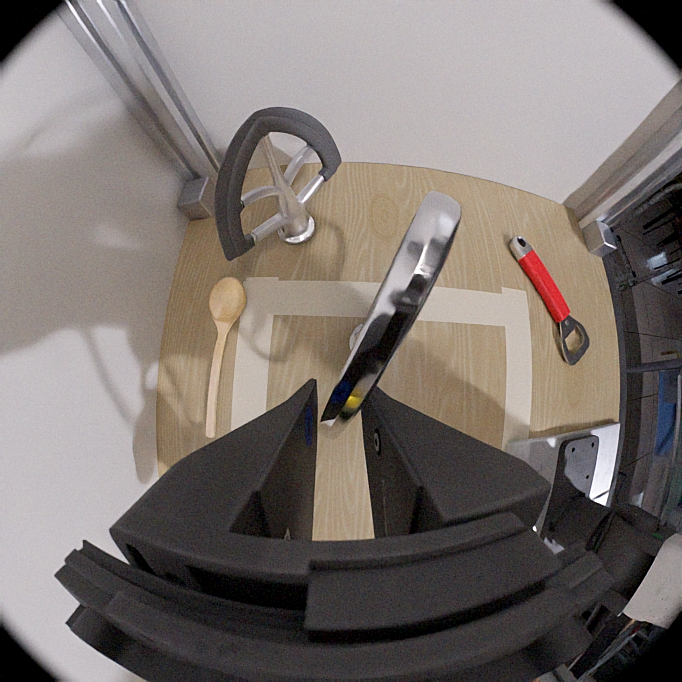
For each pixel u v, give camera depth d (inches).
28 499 2.15
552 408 7.83
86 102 2.41
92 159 3.81
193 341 9.06
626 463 34.05
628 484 32.54
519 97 4.55
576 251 8.81
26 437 2.70
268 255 9.43
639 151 3.10
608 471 6.56
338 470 8.06
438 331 8.61
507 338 8.41
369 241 9.29
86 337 5.23
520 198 9.39
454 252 9.05
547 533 6.16
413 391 8.34
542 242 8.96
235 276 9.37
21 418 2.66
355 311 8.87
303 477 2.52
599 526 4.04
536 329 8.38
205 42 3.28
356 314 8.85
